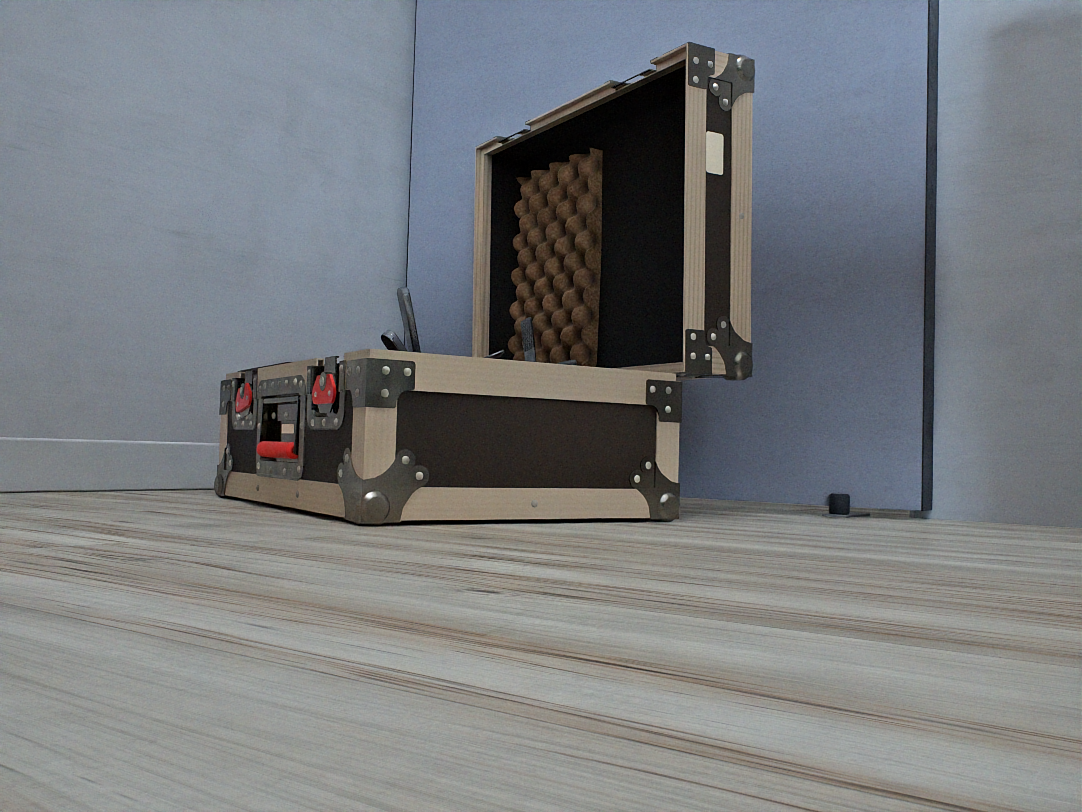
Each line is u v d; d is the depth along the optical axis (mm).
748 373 1181
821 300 1378
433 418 979
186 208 1529
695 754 253
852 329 1352
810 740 269
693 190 1150
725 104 1176
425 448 974
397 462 957
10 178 1322
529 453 1033
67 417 1382
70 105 1386
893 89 1336
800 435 1386
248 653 359
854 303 1352
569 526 1014
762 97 1444
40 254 1353
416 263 1818
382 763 239
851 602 531
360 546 751
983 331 1309
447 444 986
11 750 240
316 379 1047
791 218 1409
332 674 330
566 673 341
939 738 274
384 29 1857
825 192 1383
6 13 1318
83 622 409
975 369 1313
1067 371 1250
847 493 1344
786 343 1404
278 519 994
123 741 250
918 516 1345
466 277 1748
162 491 1469
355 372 963
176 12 1516
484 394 1006
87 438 1404
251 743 251
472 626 426
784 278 1411
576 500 1060
